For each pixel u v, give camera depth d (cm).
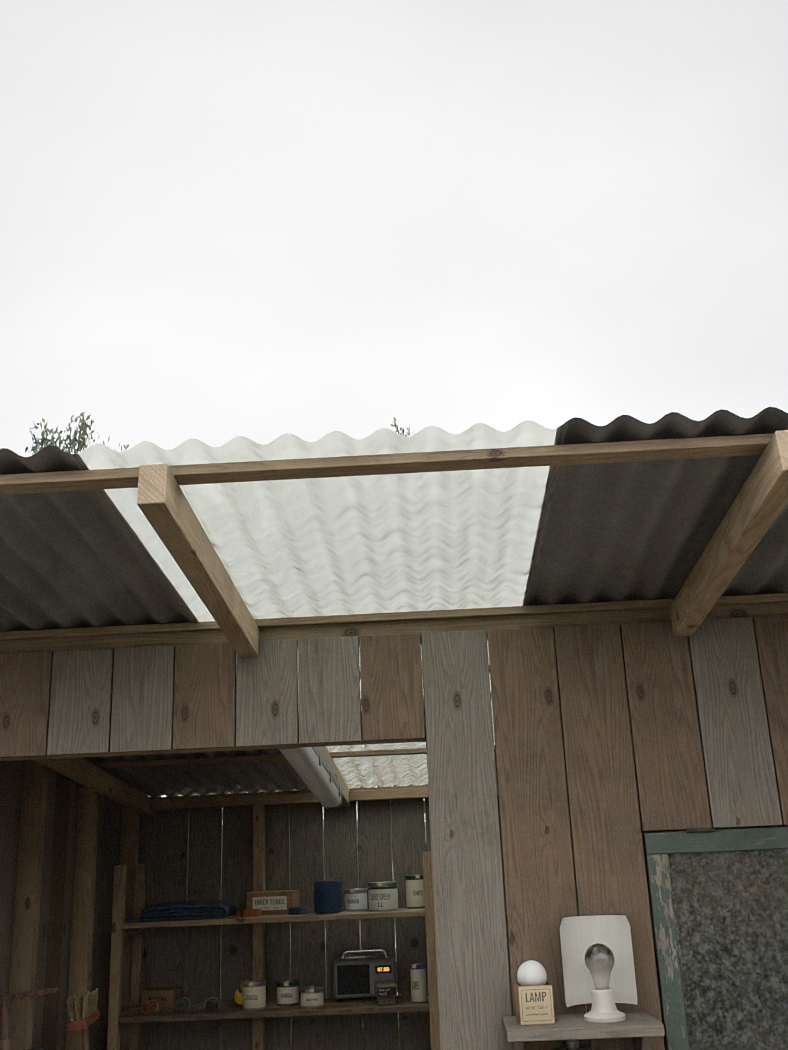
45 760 341.2
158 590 228.1
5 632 244.4
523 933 219.8
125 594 229.5
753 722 231.0
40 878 343.6
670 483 182.8
